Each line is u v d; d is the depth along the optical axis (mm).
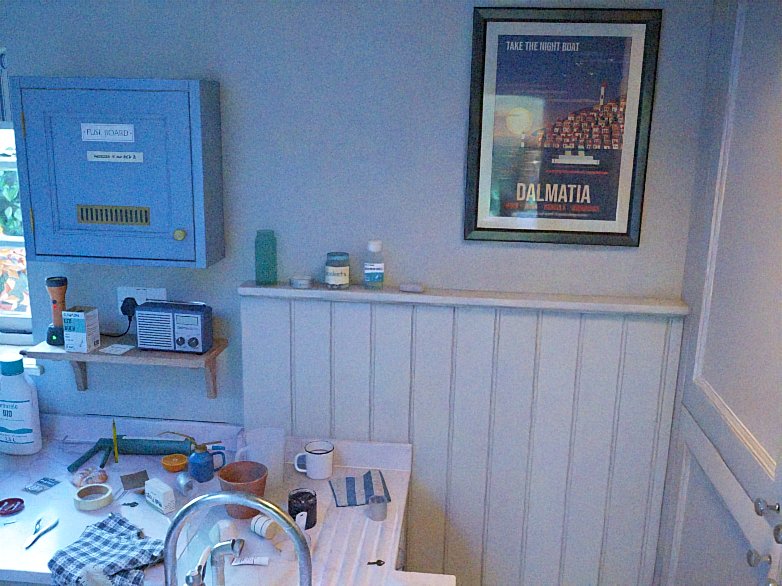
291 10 1986
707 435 1787
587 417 2106
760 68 1591
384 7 1961
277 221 2123
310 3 1977
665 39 1913
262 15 1996
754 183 1597
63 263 2215
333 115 2039
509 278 2096
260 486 1890
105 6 2030
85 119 1954
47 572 1670
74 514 1905
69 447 2270
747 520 1518
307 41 2000
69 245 2030
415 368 2121
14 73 2097
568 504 2173
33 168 1989
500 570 2244
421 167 2048
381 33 1977
